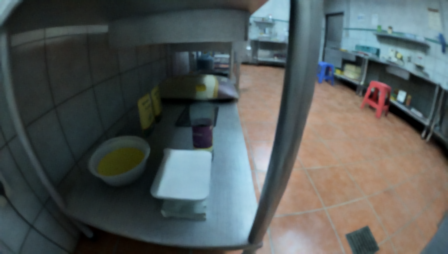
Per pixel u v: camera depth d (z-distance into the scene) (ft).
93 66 1.965
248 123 4.648
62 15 0.764
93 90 2.044
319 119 5.033
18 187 0.626
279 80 10.044
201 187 1.214
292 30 0.489
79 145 1.754
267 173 0.789
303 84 0.536
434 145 3.112
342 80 12.730
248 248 1.114
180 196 1.122
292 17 0.470
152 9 1.546
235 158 2.123
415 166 2.454
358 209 1.931
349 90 9.603
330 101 6.884
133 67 3.281
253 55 16.615
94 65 1.985
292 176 2.803
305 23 0.444
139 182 1.652
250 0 1.315
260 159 3.259
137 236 1.083
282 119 0.633
